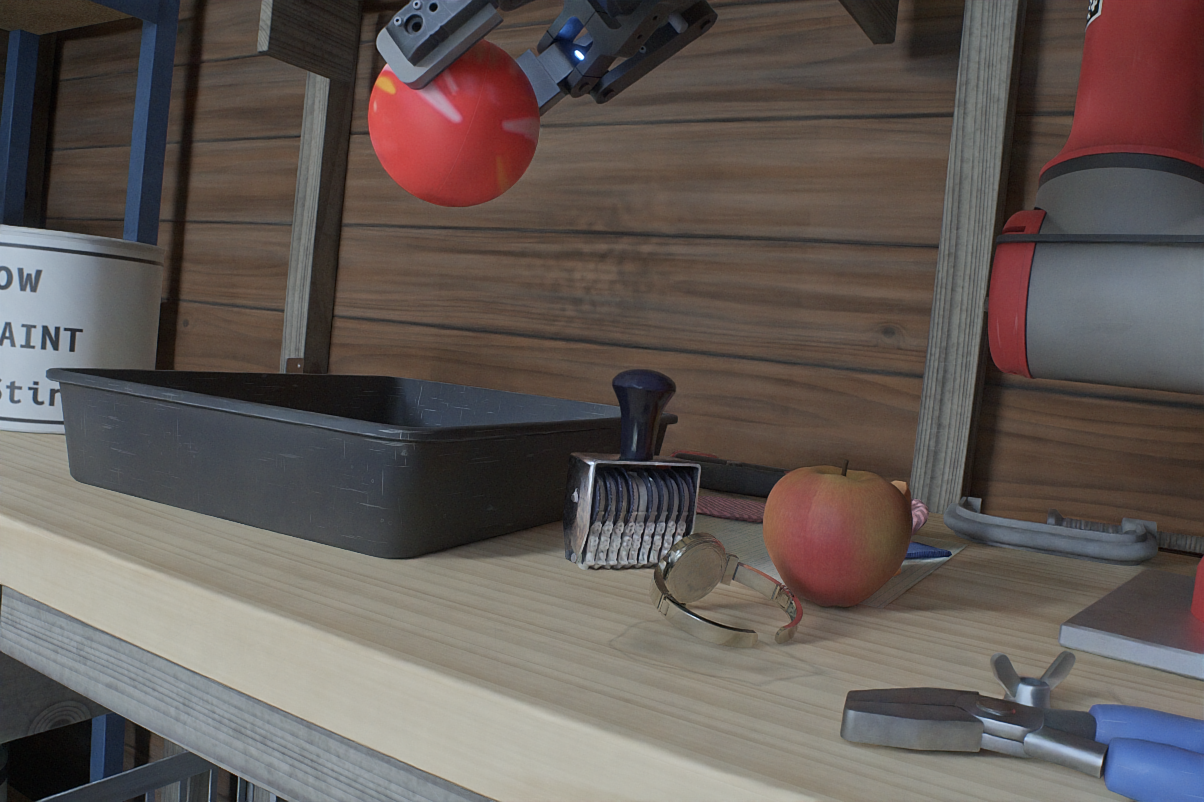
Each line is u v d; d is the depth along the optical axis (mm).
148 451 509
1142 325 440
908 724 271
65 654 517
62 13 1391
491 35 1101
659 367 988
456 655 326
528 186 1073
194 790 1223
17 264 694
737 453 943
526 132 322
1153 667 389
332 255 1218
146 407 505
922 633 415
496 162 318
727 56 949
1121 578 587
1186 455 744
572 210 1043
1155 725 280
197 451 491
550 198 1058
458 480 471
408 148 312
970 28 787
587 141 1033
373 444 437
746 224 939
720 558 412
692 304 969
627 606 412
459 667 315
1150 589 503
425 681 309
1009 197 813
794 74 913
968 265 789
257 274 1308
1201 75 470
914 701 285
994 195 779
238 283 1329
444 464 456
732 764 260
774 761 265
